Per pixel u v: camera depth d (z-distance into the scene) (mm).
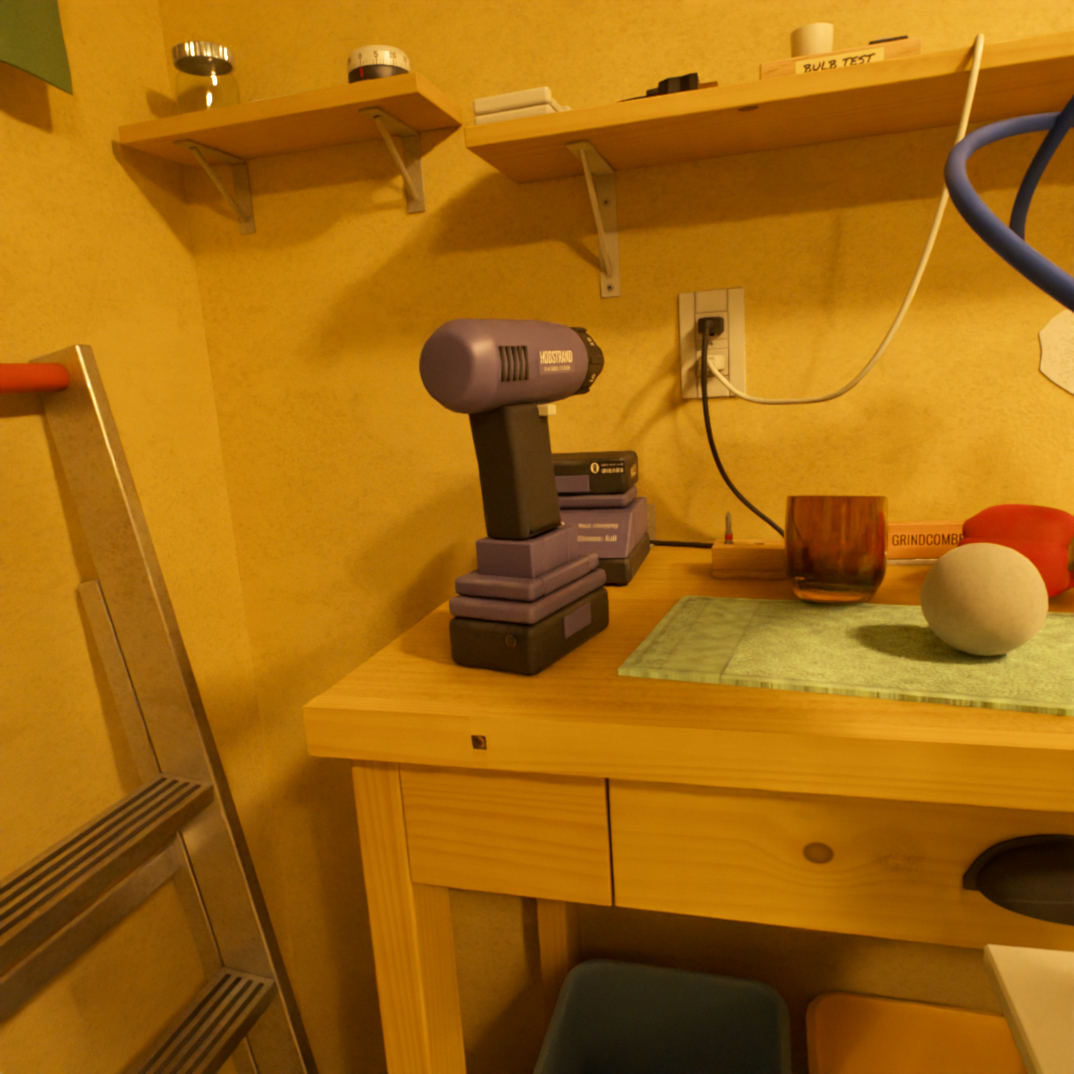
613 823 531
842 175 833
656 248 897
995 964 349
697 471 935
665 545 928
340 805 1171
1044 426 830
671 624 631
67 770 858
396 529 1055
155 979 976
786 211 854
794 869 504
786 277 867
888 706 472
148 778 887
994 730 434
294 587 1115
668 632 614
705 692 509
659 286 904
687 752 464
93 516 833
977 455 853
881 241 836
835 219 843
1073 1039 309
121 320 934
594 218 908
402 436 1025
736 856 512
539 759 491
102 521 831
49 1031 834
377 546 1067
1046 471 838
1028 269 252
